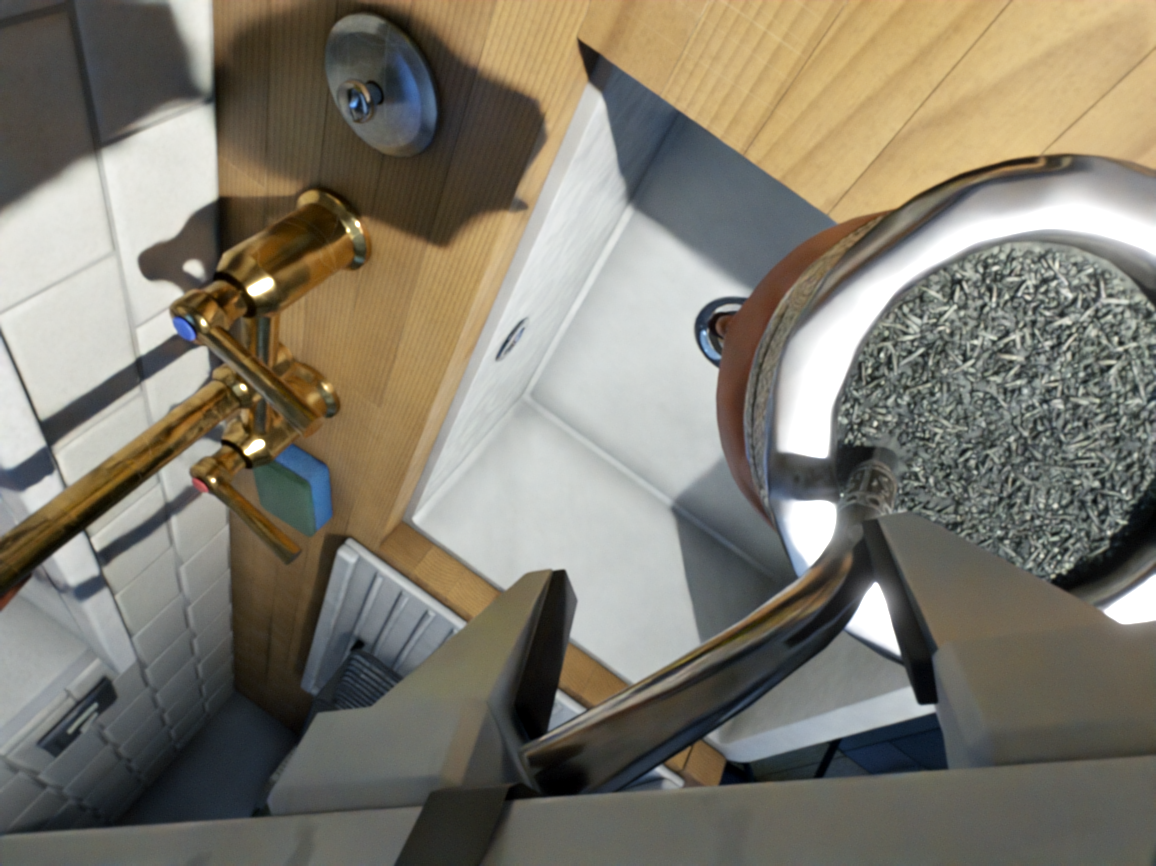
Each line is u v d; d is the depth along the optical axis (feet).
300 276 1.303
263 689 4.741
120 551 2.209
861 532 0.297
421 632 2.553
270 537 1.629
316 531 2.527
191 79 1.276
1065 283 0.364
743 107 0.919
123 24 1.094
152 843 0.188
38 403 1.466
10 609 2.482
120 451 1.311
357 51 1.113
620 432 2.746
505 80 1.053
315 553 2.671
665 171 1.968
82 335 1.450
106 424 1.719
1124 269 0.363
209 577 3.104
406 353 1.600
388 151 1.223
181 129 1.331
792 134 0.912
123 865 0.184
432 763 0.211
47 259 1.252
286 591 3.137
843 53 0.828
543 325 2.162
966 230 0.336
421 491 2.261
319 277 1.352
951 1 0.751
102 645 2.332
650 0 0.889
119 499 1.292
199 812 4.798
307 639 3.469
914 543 0.261
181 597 2.958
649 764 0.245
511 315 1.648
